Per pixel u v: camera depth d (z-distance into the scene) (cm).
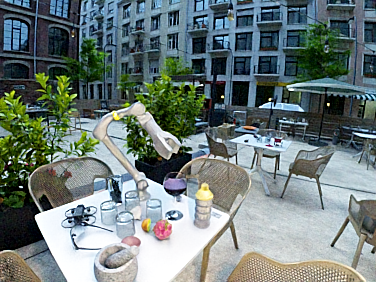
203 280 106.2
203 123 735.6
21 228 125.7
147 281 50.7
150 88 218.1
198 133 703.1
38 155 136.9
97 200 93.9
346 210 203.4
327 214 199.0
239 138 283.1
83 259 55.7
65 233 66.7
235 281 76.5
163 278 52.3
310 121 736.4
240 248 153.0
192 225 79.6
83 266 52.8
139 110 87.7
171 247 66.0
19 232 124.4
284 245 154.2
